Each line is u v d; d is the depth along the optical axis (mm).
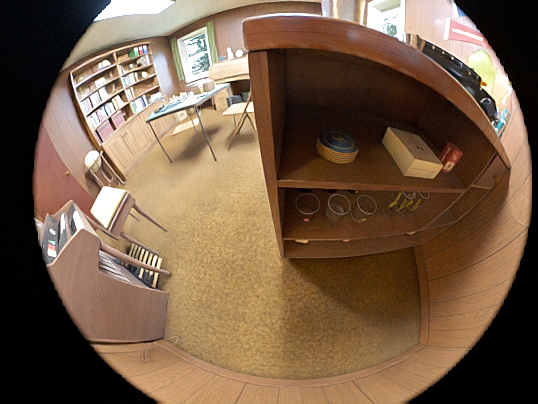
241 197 1162
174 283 662
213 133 1949
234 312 597
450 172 243
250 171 1360
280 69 196
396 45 54
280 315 598
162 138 2132
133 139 1421
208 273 752
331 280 726
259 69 103
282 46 80
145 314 316
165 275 686
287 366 347
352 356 341
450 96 61
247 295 679
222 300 642
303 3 1129
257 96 125
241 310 610
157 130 1962
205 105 3099
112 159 1044
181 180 1319
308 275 760
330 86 411
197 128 2160
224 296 661
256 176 1314
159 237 884
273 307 632
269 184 235
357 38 62
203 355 336
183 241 888
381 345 338
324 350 413
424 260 603
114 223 411
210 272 759
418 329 301
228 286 708
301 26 63
